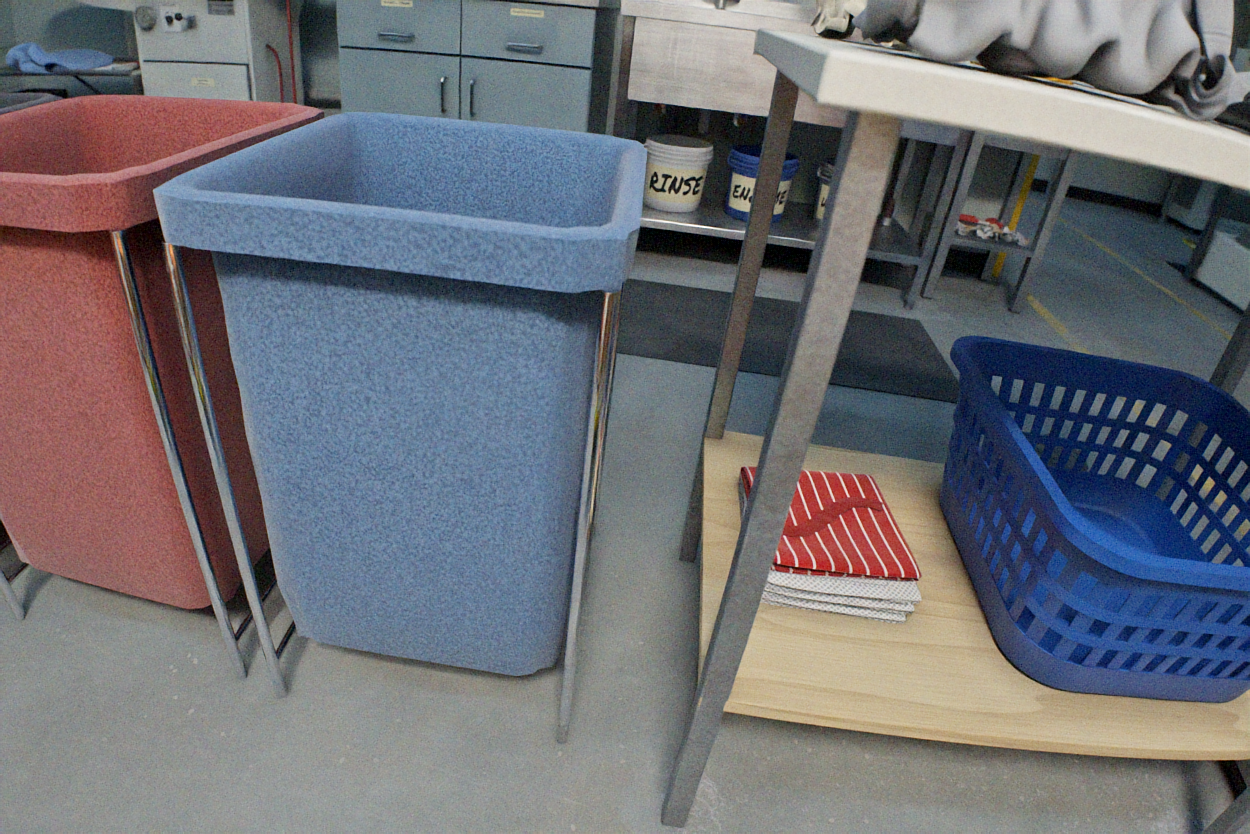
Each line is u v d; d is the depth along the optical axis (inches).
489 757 35.38
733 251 112.82
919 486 41.36
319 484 29.34
